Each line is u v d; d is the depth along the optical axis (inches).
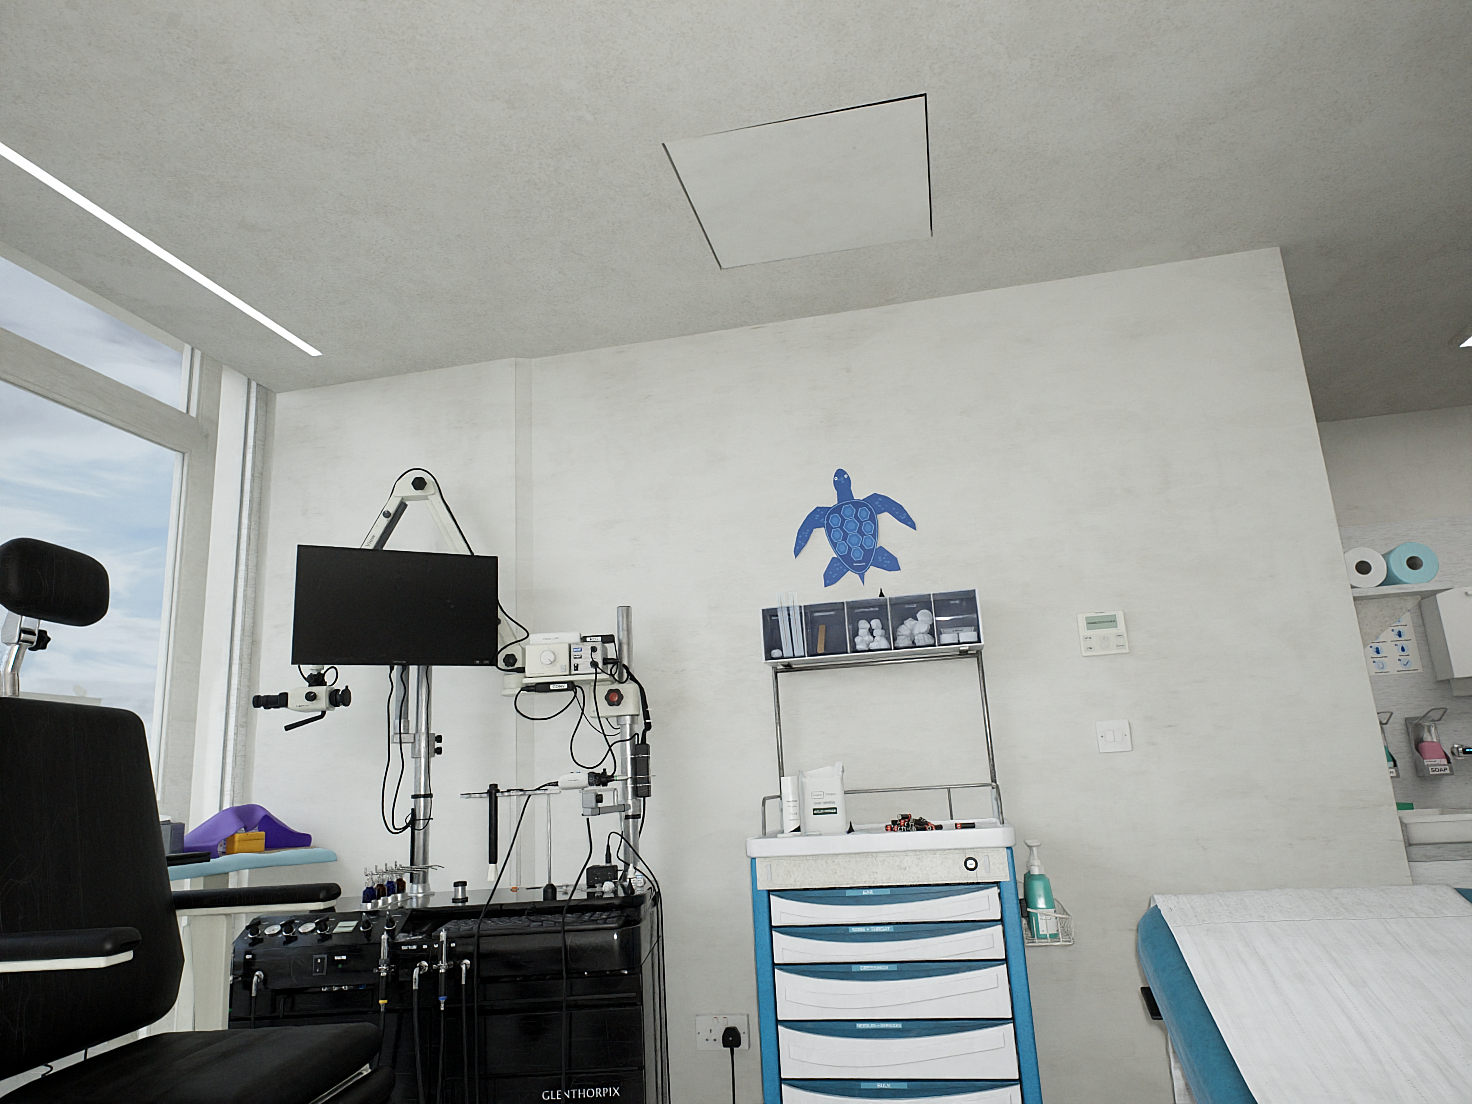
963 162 93.55
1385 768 98.57
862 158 91.97
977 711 108.21
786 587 115.96
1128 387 112.55
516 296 113.83
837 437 118.74
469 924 91.83
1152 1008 66.51
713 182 94.65
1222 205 103.41
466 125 84.43
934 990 84.60
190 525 133.75
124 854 68.73
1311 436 107.10
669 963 109.29
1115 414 112.19
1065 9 75.31
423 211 96.39
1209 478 108.41
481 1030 88.67
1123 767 103.78
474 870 115.25
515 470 125.87
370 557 109.45
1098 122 88.84
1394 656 162.64
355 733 122.44
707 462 121.65
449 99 81.18
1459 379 157.00
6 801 60.22
